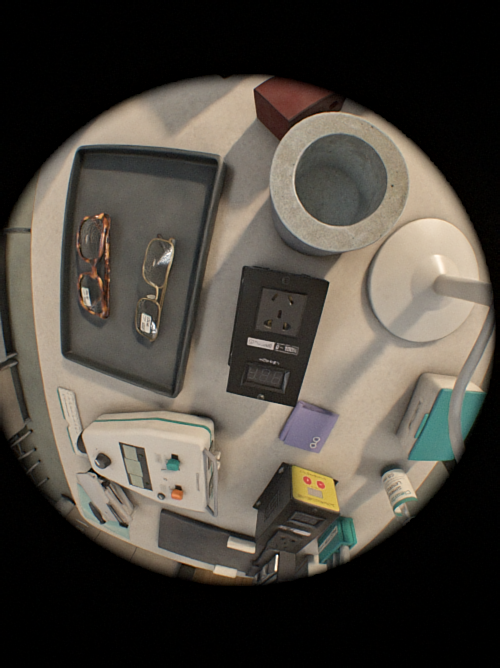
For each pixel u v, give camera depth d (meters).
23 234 1.115
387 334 0.254
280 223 0.171
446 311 0.219
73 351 0.329
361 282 0.243
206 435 0.288
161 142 0.233
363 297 0.247
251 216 0.243
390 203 0.143
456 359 0.246
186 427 0.294
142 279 0.277
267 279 0.199
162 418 0.308
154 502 0.415
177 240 0.256
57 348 0.343
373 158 0.143
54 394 0.376
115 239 0.268
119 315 0.297
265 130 0.214
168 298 0.278
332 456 0.313
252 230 0.247
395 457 0.298
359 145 0.141
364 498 0.329
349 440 0.301
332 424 0.288
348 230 0.153
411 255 0.213
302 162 0.165
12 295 1.250
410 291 0.220
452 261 0.203
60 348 0.341
